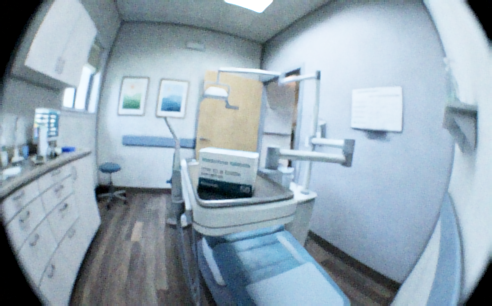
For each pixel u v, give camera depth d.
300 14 1.788
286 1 1.549
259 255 0.656
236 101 2.687
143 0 1.268
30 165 0.254
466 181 0.196
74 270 0.388
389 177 0.996
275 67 2.529
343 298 0.405
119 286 0.607
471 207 0.109
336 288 0.463
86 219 0.825
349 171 1.363
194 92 2.523
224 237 0.737
